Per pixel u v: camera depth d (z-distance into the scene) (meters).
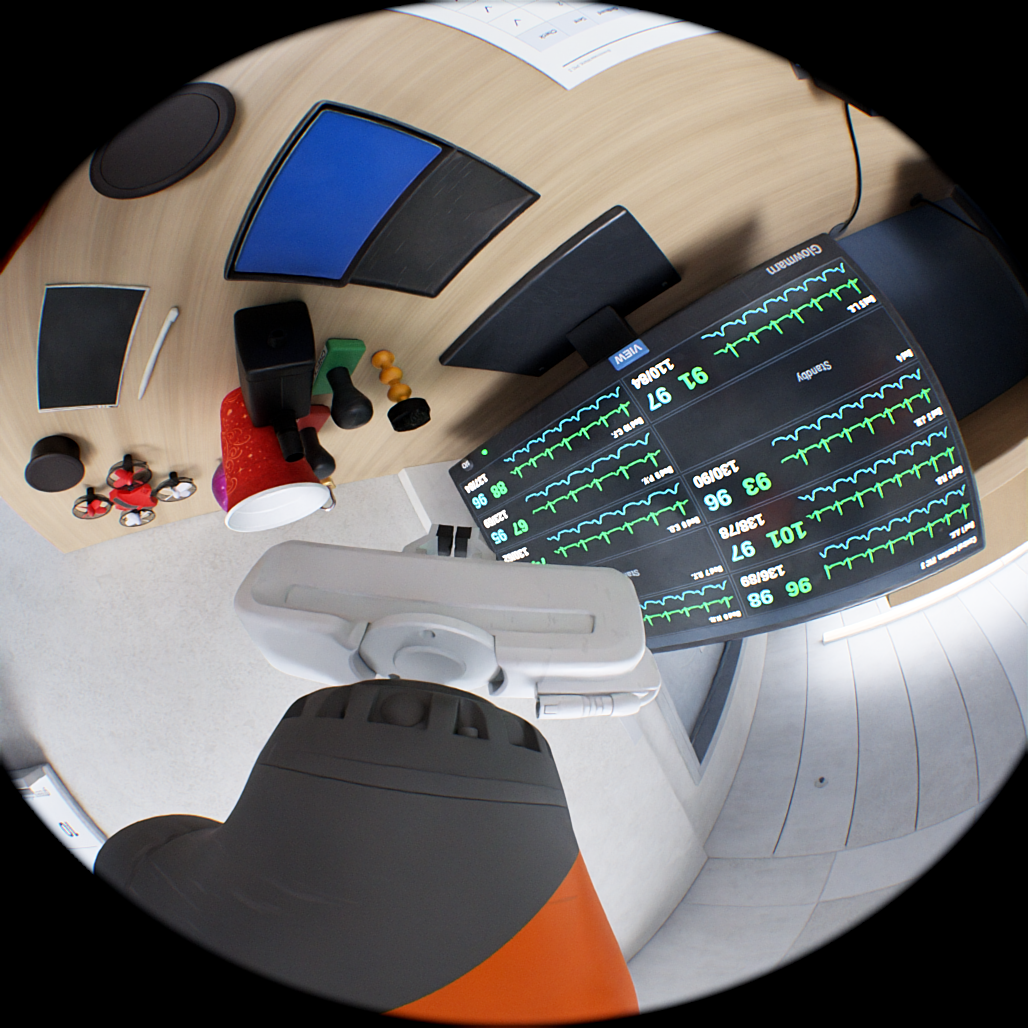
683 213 0.178
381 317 0.215
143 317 0.094
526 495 0.371
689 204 0.166
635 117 0.075
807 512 0.208
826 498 0.195
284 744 0.064
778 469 0.216
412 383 0.331
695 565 0.277
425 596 0.156
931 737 0.405
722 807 0.907
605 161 0.117
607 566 0.333
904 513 0.152
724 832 0.745
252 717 0.293
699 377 0.234
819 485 0.197
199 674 0.274
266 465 0.190
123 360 0.105
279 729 0.072
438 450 0.574
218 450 0.259
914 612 1.136
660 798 0.651
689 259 0.253
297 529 0.445
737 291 0.190
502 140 0.091
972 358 0.131
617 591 0.174
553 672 0.131
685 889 0.498
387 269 0.167
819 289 0.147
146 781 0.142
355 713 0.074
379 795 0.051
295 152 0.055
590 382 0.293
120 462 0.174
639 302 0.304
